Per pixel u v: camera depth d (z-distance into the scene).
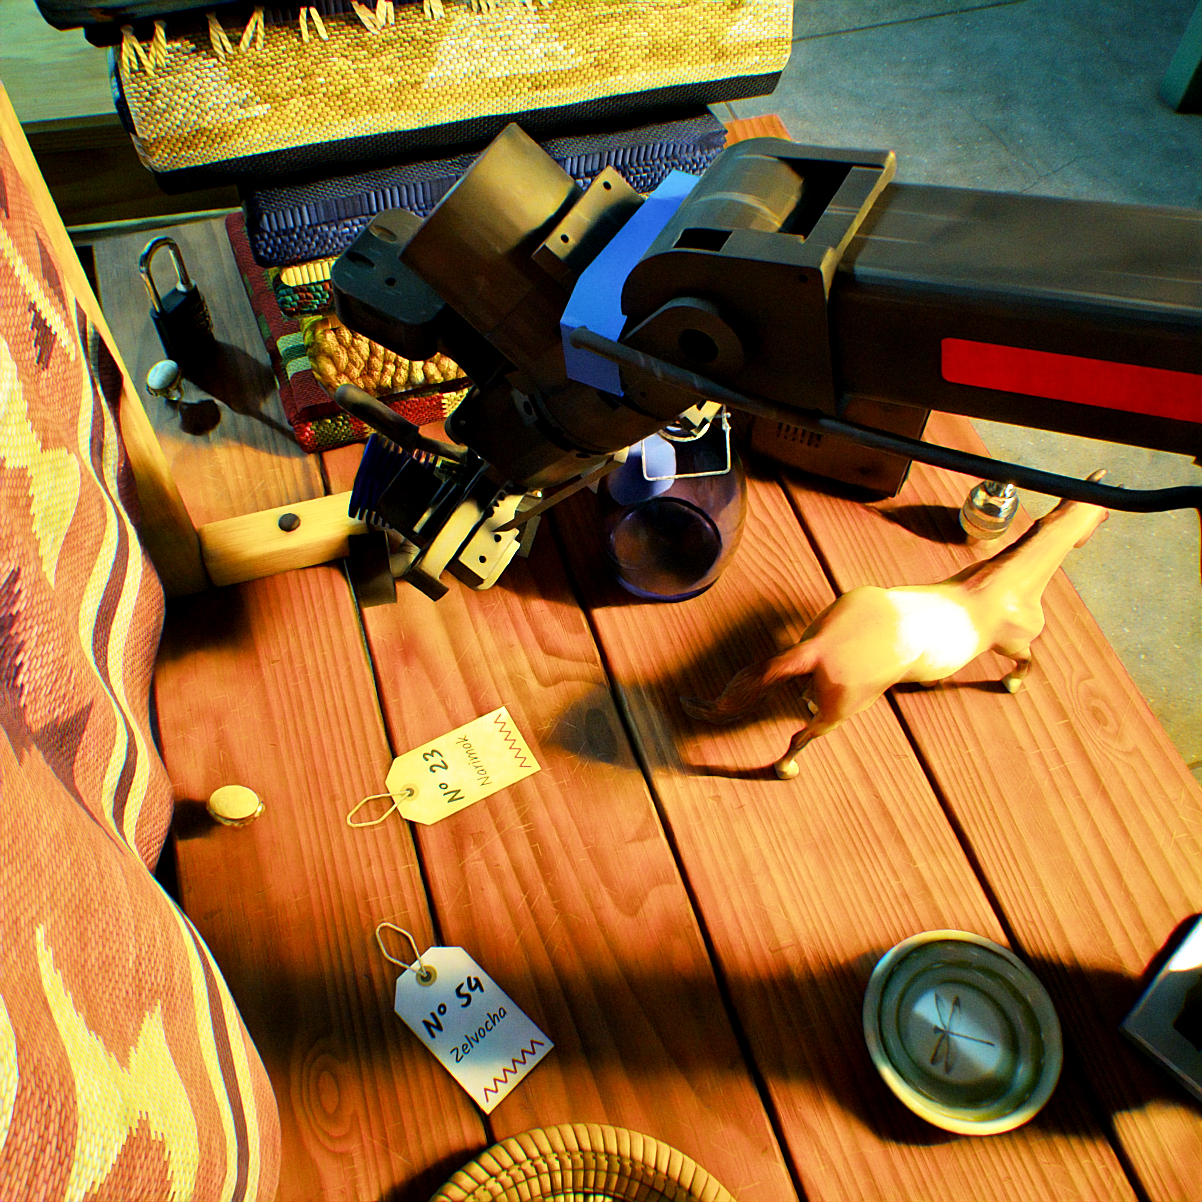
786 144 0.380
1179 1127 0.595
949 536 0.787
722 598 0.759
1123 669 0.736
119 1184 0.241
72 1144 0.221
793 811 0.682
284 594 0.755
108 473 0.457
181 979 0.324
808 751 0.702
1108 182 1.782
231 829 0.660
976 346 0.338
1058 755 0.704
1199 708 1.310
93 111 0.947
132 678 0.436
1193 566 1.411
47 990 0.239
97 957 0.274
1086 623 0.753
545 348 0.423
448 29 0.582
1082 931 0.648
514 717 0.711
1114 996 0.629
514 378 0.450
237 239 0.861
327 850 0.665
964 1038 0.608
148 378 0.815
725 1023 0.619
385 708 0.716
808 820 0.679
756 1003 0.624
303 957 0.633
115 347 0.608
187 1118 0.287
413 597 0.755
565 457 0.481
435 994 0.623
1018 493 1.465
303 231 0.637
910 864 0.666
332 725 0.706
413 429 0.585
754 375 0.382
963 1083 0.597
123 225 1.228
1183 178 1.789
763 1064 0.608
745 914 0.650
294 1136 0.587
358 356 0.728
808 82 1.901
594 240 0.406
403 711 0.712
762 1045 0.613
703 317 0.364
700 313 0.363
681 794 0.687
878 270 0.340
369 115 0.592
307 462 0.812
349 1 0.568
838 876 0.662
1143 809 0.686
